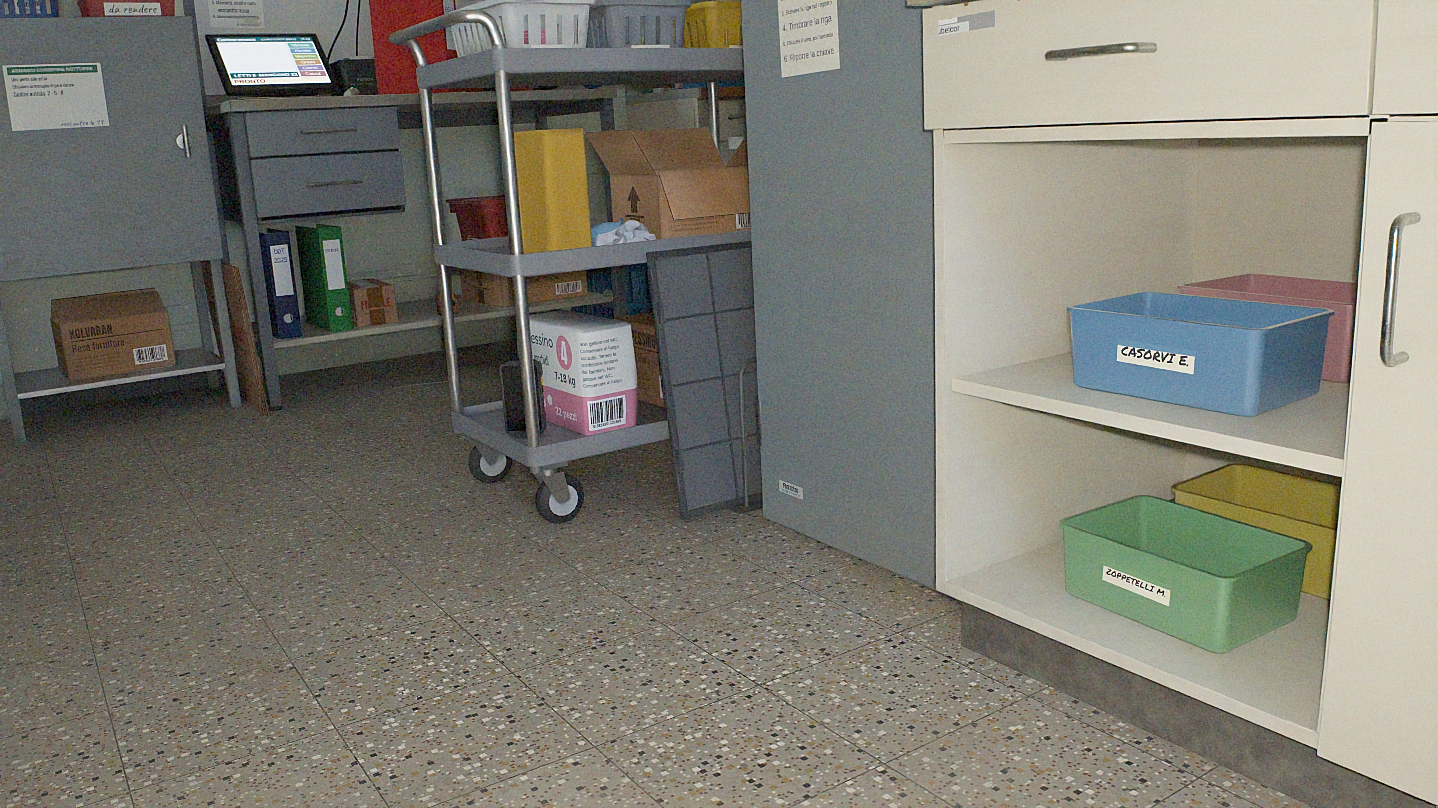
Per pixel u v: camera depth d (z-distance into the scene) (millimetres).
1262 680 1189
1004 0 1228
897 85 1617
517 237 1983
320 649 1656
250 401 3339
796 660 1555
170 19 3016
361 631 1714
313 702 1493
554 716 1432
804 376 1927
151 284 3523
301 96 3145
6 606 1863
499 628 1704
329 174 3223
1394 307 902
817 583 1819
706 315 2132
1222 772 1226
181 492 2487
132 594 1898
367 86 3567
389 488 2447
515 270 1996
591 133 2347
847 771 1275
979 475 1507
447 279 2333
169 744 1394
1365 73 920
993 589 1470
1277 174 1573
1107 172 1556
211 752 1372
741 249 2173
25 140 2867
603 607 1765
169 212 3100
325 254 3334
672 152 2524
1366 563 993
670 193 2240
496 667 1575
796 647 1595
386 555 2037
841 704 1428
